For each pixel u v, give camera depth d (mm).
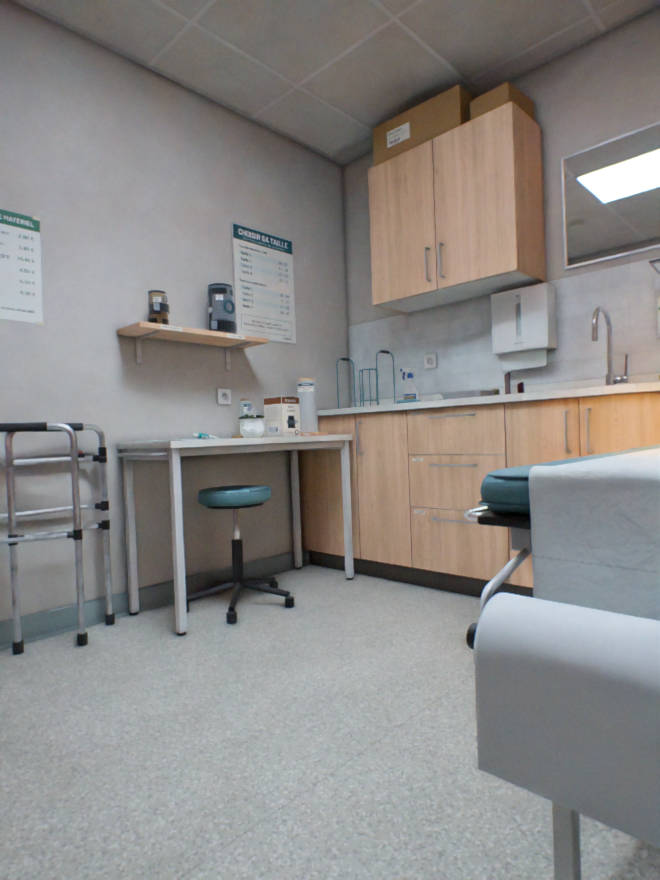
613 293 2411
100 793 1172
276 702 1547
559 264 2576
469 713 1447
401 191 2800
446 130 2636
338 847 993
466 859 954
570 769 538
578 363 2526
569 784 540
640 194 2319
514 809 1075
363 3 2189
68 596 2226
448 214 2616
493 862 945
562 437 2108
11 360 2087
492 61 2563
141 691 1647
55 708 1560
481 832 1017
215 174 2781
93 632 2181
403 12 2243
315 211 3304
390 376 3282
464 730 1365
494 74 2657
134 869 960
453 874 923
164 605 2507
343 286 3478
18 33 2123
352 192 3444
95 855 996
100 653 1959
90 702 1589
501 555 2303
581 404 2055
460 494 2428
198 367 2690
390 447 2689
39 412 2157
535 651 564
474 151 2510
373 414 2756
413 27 2329
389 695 1563
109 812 1111
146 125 2509
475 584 2460
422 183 2710
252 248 2939
